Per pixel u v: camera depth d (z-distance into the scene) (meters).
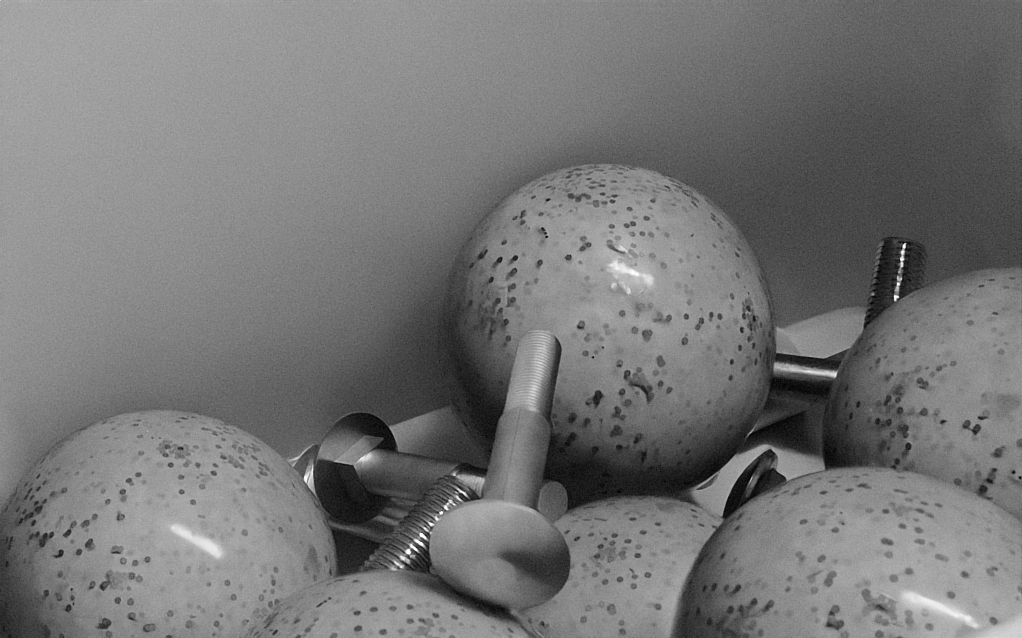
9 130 0.414
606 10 0.453
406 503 0.505
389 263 0.480
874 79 0.500
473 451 0.514
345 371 0.500
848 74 0.496
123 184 0.434
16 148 0.418
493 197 0.478
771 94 0.490
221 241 0.456
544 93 0.462
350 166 0.455
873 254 0.543
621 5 0.453
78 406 0.474
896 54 0.497
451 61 0.446
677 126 0.486
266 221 0.457
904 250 0.496
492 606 0.383
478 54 0.447
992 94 0.497
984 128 0.504
